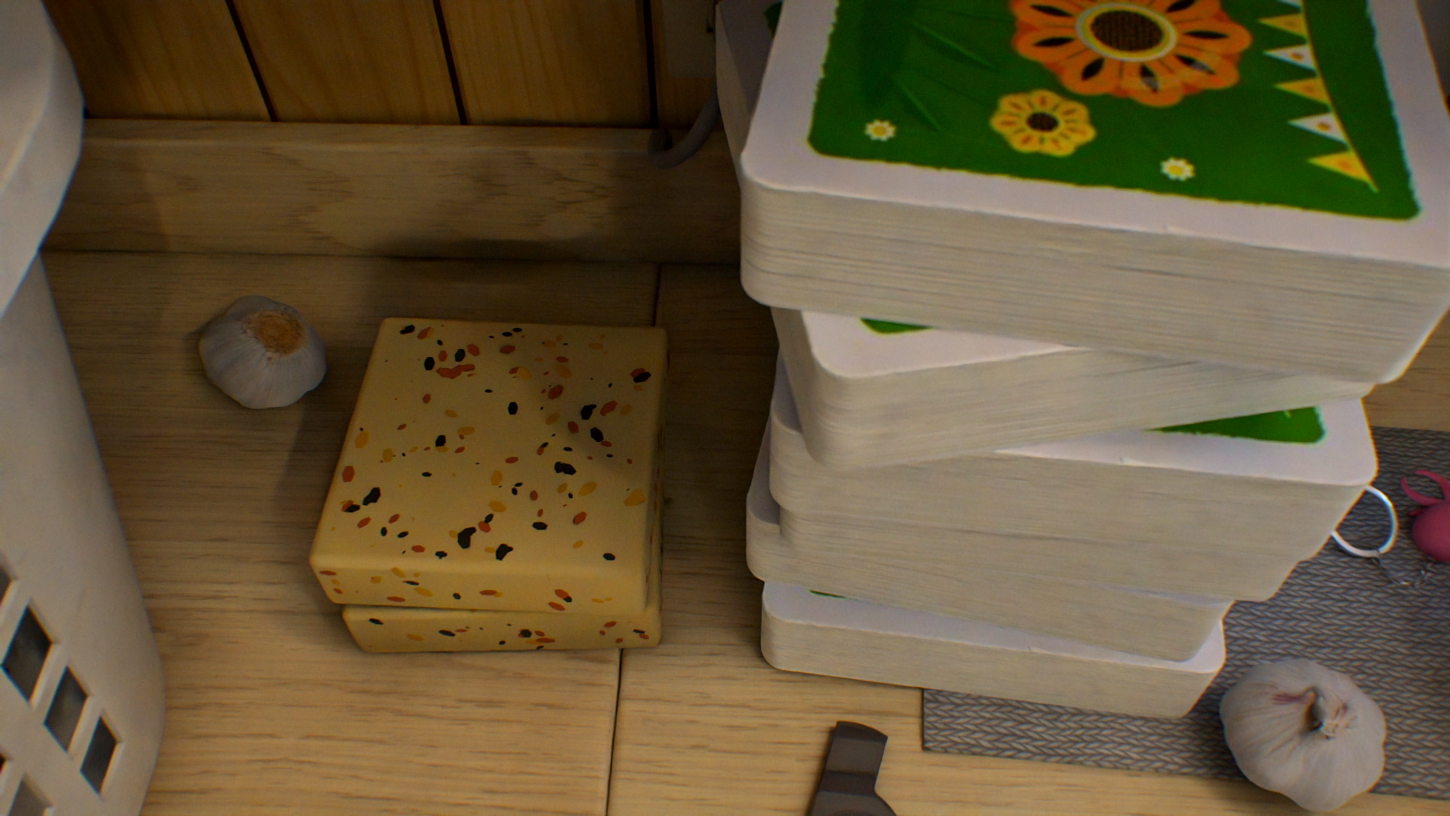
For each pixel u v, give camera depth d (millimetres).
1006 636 410
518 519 413
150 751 415
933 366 281
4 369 285
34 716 321
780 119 276
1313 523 322
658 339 464
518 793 419
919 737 431
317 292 568
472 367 456
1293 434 317
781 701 440
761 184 263
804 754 427
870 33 297
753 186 266
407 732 433
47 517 316
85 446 344
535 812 415
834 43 294
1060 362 287
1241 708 405
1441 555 469
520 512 415
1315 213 256
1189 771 420
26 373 297
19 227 250
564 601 416
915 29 298
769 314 558
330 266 579
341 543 408
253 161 535
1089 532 338
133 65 529
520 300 565
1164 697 419
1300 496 313
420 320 471
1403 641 451
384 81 531
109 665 370
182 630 458
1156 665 403
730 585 470
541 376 453
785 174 264
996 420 303
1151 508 325
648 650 452
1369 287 254
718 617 461
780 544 401
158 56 525
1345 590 464
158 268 579
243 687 444
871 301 285
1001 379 289
